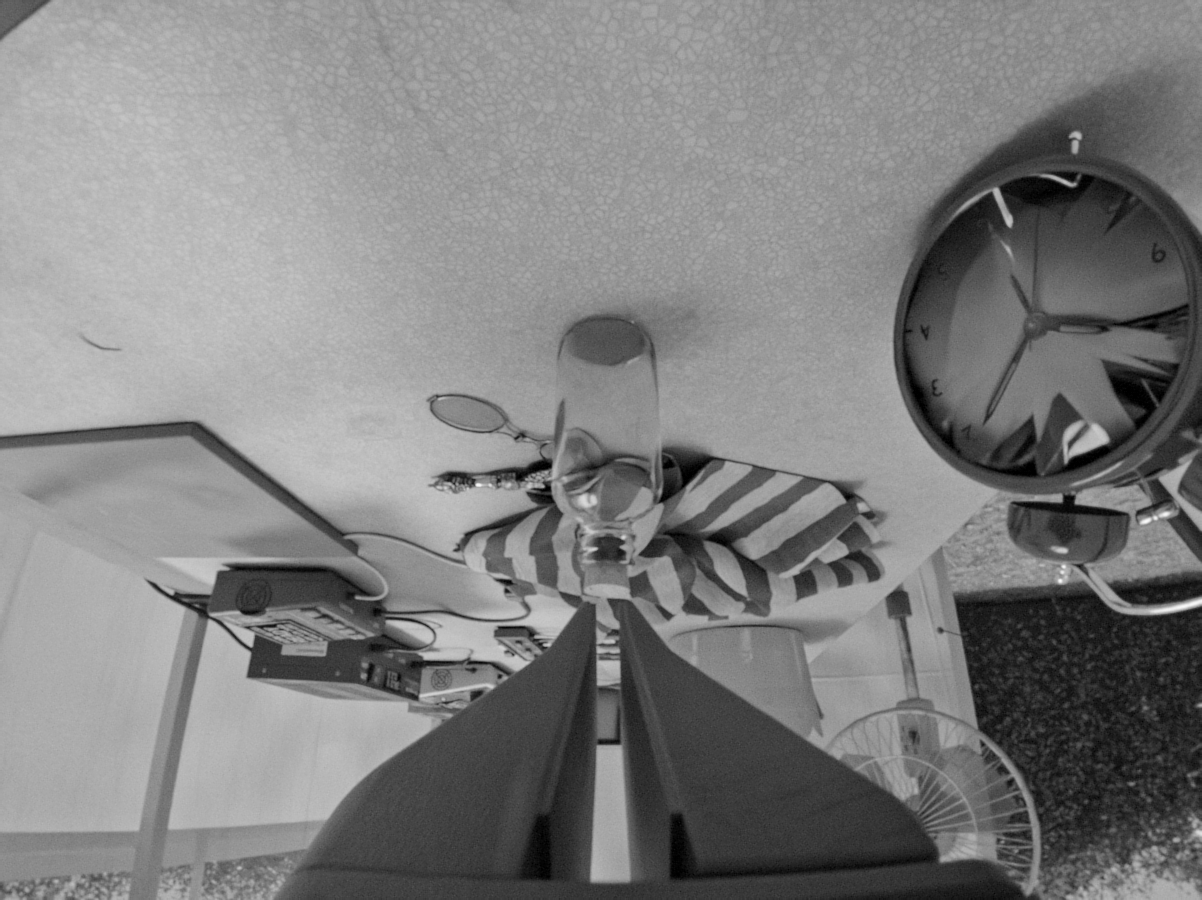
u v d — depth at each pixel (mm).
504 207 199
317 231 207
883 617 1588
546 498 385
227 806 788
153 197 191
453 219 203
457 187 192
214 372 282
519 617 703
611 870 1400
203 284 229
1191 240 123
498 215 202
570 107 167
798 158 180
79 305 238
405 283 230
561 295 236
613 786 1488
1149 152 167
